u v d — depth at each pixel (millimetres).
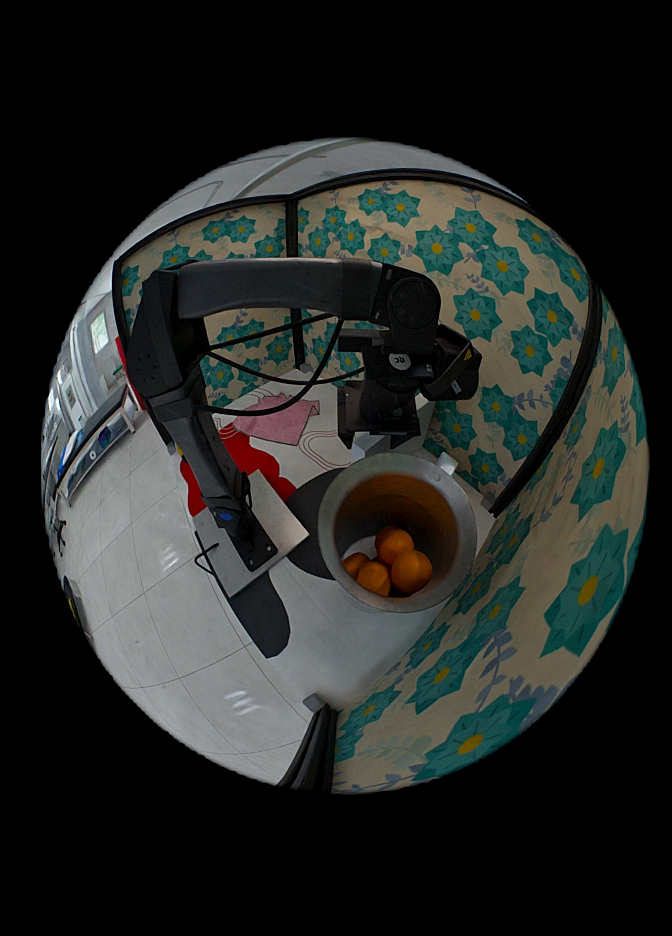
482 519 478
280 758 367
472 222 174
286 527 459
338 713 231
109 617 611
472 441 472
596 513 81
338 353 671
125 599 790
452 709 84
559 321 175
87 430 1222
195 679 634
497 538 356
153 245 175
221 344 214
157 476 1452
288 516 474
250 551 412
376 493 340
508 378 327
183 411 191
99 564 851
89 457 1416
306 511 495
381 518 405
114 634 539
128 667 408
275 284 130
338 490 279
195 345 193
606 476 79
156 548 1094
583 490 119
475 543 226
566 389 223
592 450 120
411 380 218
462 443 498
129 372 131
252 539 428
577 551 89
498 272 217
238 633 881
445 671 153
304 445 610
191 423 209
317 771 51
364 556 353
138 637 655
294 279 131
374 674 292
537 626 85
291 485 534
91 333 1545
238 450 599
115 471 1460
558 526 145
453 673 137
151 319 107
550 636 62
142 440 1719
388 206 251
